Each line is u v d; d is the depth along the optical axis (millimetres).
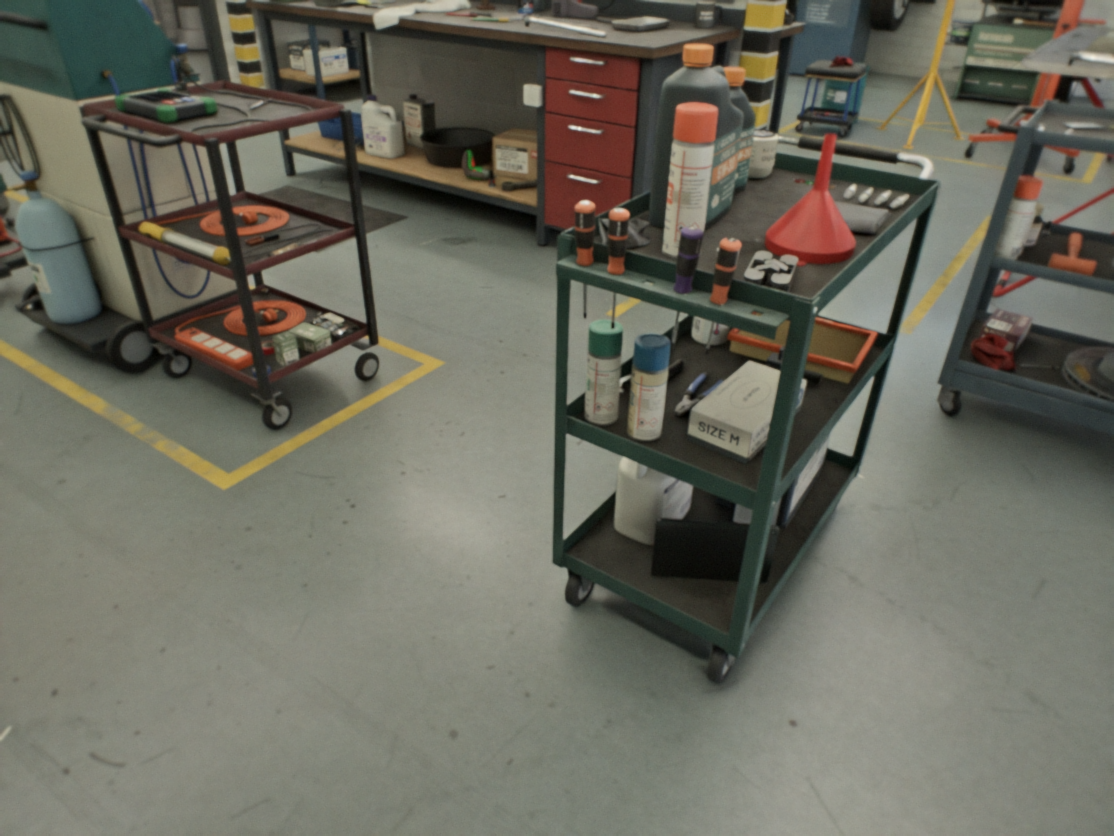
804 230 1311
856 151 1732
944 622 1765
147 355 2636
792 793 1419
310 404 2484
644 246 1366
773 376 1565
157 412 2432
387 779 1429
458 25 3330
